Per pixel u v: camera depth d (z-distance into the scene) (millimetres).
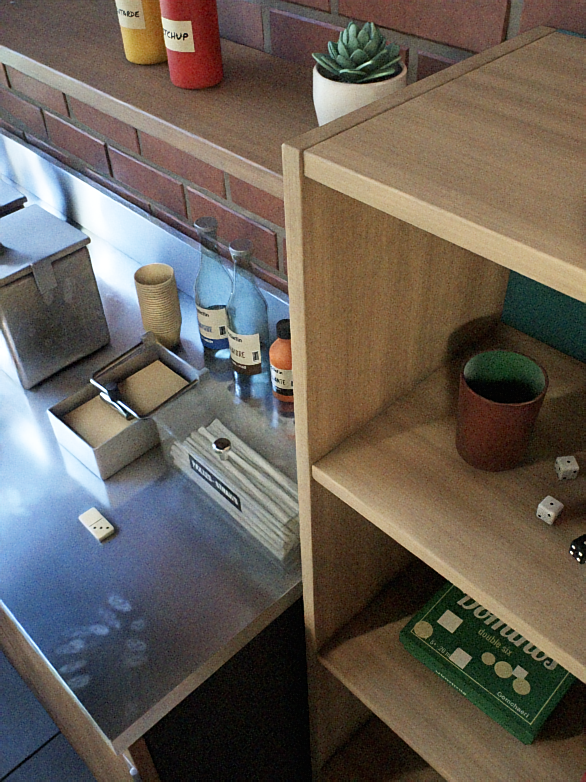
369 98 653
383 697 877
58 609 874
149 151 1212
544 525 631
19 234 1103
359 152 479
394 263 625
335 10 801
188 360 1188
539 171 453
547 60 580
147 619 860
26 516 975
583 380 757
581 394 743
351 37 646
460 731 846
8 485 1014
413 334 707
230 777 1035
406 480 671
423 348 734
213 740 935
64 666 823
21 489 1008
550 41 610
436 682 888
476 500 652
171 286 1137
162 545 934
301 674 1036
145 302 1144
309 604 854
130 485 1006
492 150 475
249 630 859
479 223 412
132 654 830
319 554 793
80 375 1172
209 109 782
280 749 1122
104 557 924
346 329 622
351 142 490
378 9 757
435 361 767
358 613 957
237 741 991
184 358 1192
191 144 749
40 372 1145
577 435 703
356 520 817
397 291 650
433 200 432
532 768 814
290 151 490
